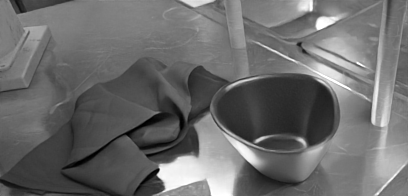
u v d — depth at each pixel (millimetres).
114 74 562
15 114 481
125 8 745
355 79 582
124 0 776
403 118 512
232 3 592
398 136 482
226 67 592
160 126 455
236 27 617
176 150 444
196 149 447
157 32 673
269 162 361
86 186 393
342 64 602
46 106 496
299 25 941
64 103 503
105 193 387
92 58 594
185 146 450
